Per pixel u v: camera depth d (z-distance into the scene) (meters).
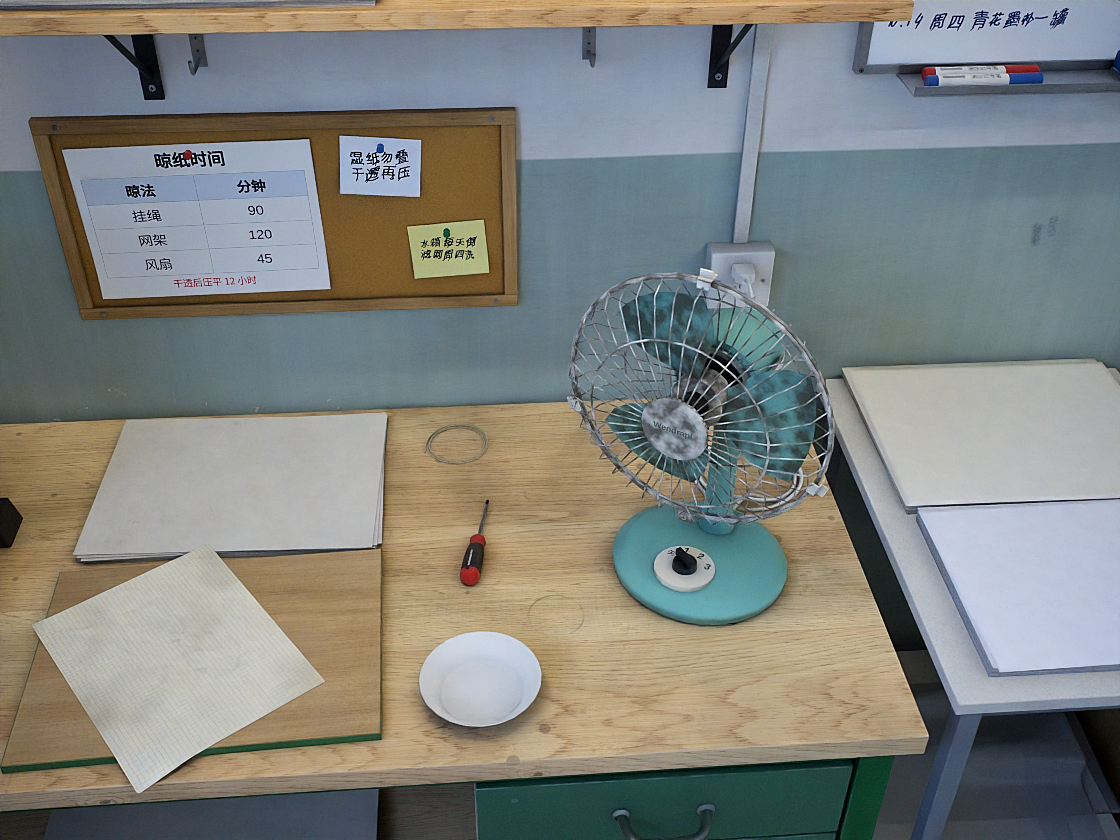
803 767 1.326
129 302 1.598
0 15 1.140
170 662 1.323
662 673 1.334
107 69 1.418
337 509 1.529
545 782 1.307
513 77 1.463
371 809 1.869
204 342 1.654
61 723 1.257
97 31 1.154
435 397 1.741
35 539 1.496
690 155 1.544
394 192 1.524
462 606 1.412
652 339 1.183
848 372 1.741
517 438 1.669
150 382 1.686
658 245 1.620
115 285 1.577
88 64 1.412
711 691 1.315
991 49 1.476
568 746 1.254
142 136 1.462
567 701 1.302
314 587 1.418
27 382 1.669
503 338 1.689
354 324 1.656
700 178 1.565
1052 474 1.561
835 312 1.709
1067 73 1.488
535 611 1.407
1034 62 1.487
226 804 1.874
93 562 1.465
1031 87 1.434
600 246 1.614
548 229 1.592
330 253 1.578
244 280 1.587
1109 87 1.443
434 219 1.561
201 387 1.698
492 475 1.604
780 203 1.597
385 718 1.281
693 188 1.573
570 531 1.518
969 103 1.533
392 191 1.523
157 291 1.585
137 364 1.666
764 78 1.480
